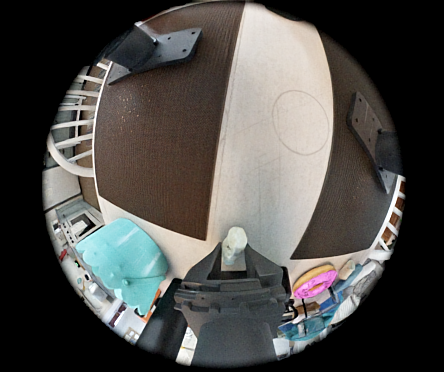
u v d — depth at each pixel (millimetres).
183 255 185
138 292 100
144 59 83
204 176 136
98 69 667
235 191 137
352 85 63
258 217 142
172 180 144
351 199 111
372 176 92
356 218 116
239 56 90
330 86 79
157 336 67
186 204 150
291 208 133
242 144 122
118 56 51
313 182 120
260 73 95
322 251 141
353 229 121
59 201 817
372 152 76
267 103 105
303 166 117
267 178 128
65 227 626
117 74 97
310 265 155
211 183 137
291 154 116
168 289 180
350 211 116
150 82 110
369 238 117
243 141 121
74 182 1259
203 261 102
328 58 59
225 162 130
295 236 142
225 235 157
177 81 107
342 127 91
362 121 70
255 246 155
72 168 168
